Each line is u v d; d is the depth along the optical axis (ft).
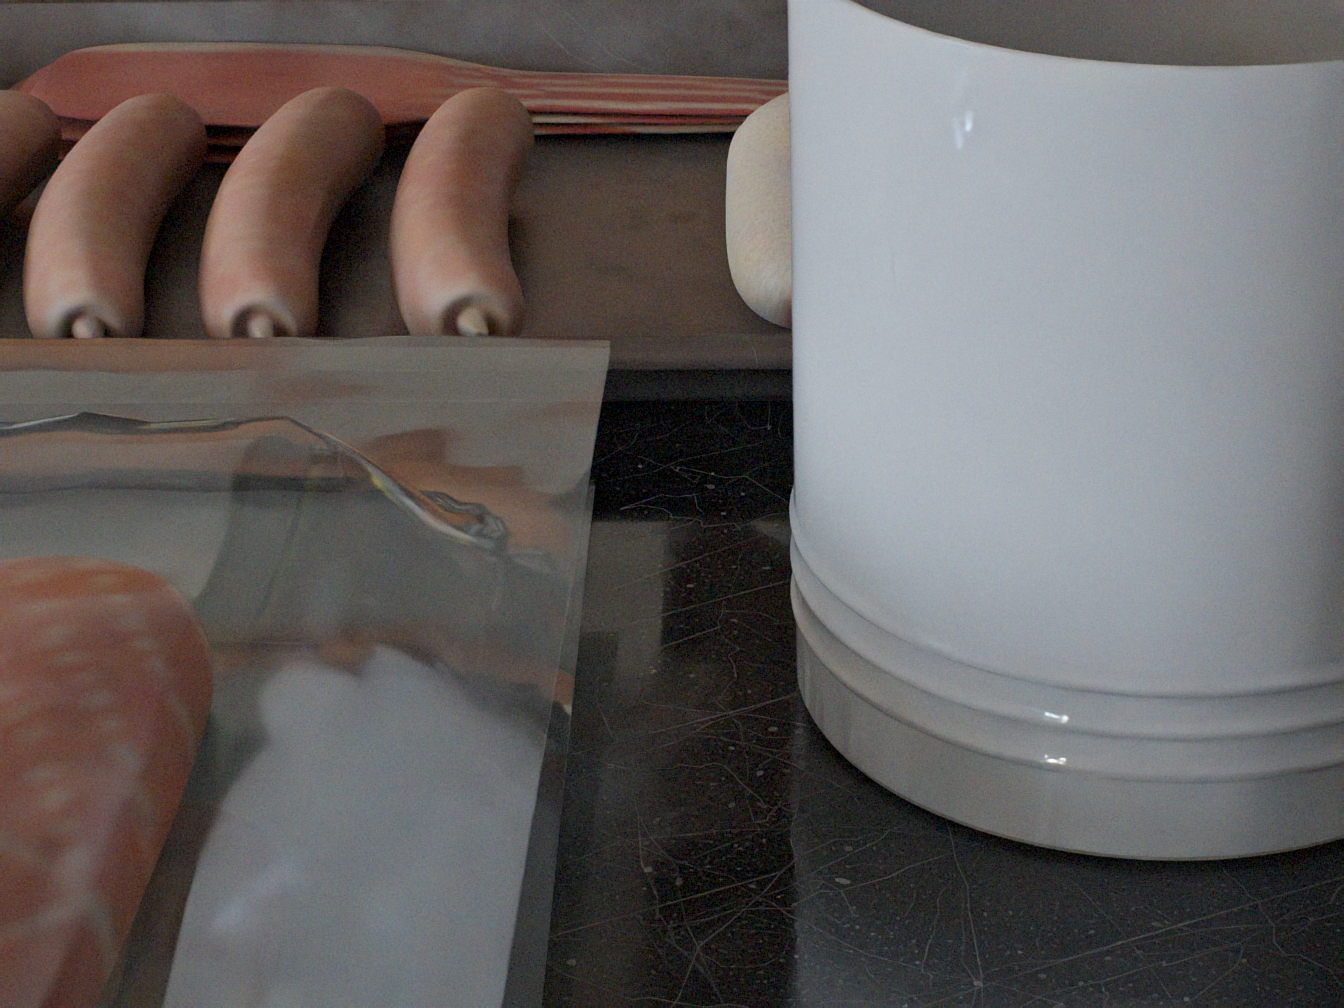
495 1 2.578
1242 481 1.454
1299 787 1.539
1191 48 1.732
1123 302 1.419
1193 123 1.375
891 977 1.474
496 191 2.168
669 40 2.577
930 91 1.421
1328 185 1.392
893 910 1.522
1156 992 1.460
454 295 2.003
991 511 1.493
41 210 2.129
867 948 1.494
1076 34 1.730
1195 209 1.393
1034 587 1.499
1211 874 1.544
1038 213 1.413
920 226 1.454
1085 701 1.517
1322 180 1.390
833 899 1.531
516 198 2.339
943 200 1.439
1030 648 1.515
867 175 1.472
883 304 1.491
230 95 2.423
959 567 1.517
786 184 2.028
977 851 1.566
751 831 1.585
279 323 2.024
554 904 1.532
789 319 1.994
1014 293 1.436
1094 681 1.508
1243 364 1.427
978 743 1.551
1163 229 1.399
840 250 1.510
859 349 1.518
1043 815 1.554
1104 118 1.382
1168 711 1.511
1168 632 1.491
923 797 1.591
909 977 1.473
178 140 2.279
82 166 2.170
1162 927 1.505
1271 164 1.383
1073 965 1.479
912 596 1.545
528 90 2.459
